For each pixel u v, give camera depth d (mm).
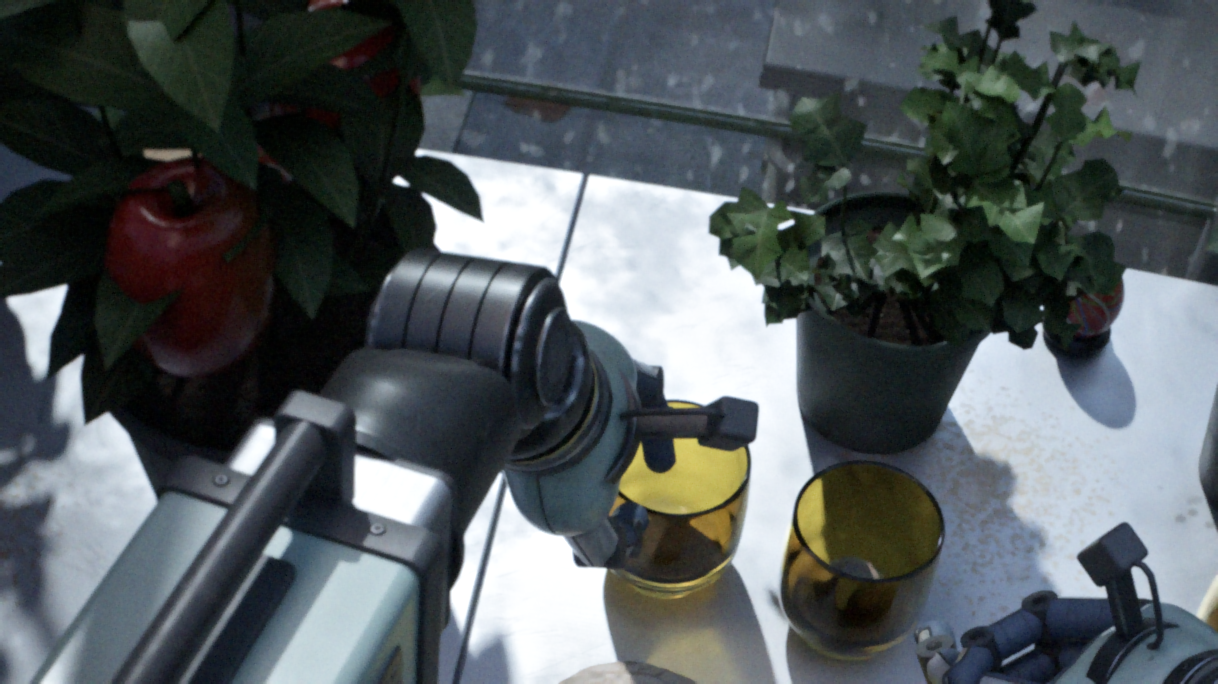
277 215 776
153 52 625
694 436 803
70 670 501
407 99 834
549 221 1170
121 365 795
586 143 2417
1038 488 1117
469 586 1016
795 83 1423
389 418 603
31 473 1009
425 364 630
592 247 1164
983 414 1141
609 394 769
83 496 1006
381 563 550
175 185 720
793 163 1519
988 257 946
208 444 857
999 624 893
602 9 2570
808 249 974
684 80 2512
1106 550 799
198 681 504
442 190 789
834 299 970
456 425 619
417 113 828
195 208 737
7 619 958
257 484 520
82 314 782
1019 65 918
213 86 628
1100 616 877
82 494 1007
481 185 1178
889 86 1420
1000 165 893
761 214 952
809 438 1109
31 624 958
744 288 1165
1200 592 1095
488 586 1018
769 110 2505
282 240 769
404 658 564
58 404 1036
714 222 955
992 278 947
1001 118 891
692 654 1017
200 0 630
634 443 805
